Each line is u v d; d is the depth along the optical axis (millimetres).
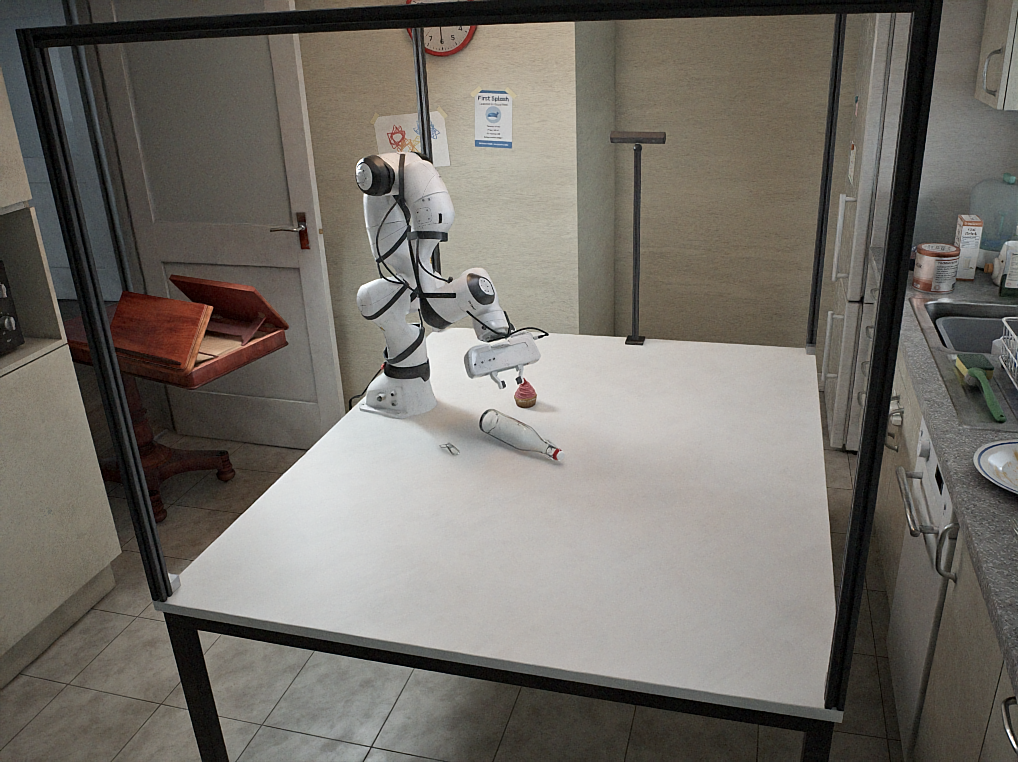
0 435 2425
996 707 1428
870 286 3365
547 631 1604
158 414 4358
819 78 3755
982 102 3014
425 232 2210
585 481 2104
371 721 2405
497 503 2027
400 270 2412
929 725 1893
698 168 4043
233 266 3672
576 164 3306
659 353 2846
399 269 2414
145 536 1665
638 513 1963
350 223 3655
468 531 1923
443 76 3309
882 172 3193
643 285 4335
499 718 2398
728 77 3853
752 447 2227
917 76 1016
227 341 3206
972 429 1893
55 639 2762
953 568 1802
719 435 2296
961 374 2177
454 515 1987
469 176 3437
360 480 2153
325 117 3500
